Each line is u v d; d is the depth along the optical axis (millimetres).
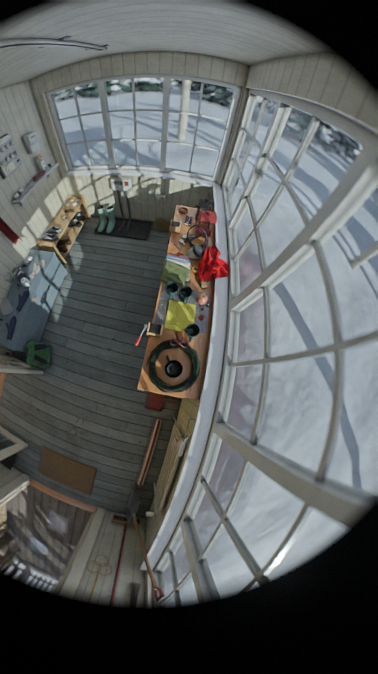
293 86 207
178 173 1759
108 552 420
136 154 1642
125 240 2431
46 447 1351
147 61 614
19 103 778
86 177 1985
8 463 1119
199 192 1900
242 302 923
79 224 2404
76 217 2450
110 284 2153
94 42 271
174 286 1192
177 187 1917
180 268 1256
